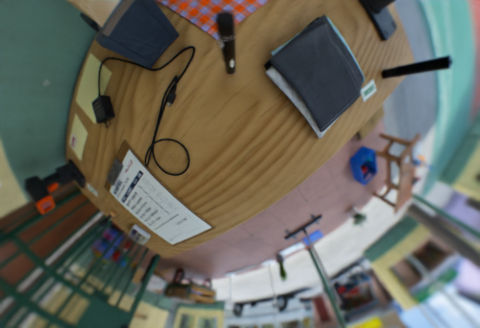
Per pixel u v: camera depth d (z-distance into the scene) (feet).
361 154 2.931
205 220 0.912
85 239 2.288
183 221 0.926
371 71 0.454
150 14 0.235
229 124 0.646
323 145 0.680
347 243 5.714
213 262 5.775
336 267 7.896
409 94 2.079
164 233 1.023
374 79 0.472
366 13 0.285
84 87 0.487
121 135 0.656
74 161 0.740
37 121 0.333
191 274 7.022
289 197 3.810
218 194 0.818
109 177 0.759
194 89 0.571
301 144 0.682
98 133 0.640
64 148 0.714
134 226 0.994
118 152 0.694
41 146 0.440
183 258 5.776
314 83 0.493
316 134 0.655
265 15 0.395
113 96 0.548
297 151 0.699
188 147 0.695
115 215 0.969
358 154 3.036
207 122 0.642
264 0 0.350
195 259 5.716
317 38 0.383
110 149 0.694
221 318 9.989
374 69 0.444
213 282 7.696
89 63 0.423
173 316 12.559
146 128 0.645
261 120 0.636
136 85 0.538
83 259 2.981
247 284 7.856
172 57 0.492
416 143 1.518
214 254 5.328
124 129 0.641
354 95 0.493
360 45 0.396
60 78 0.354
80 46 0.340
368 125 2.485
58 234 1.603
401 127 2.651
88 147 0.683
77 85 0.471
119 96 0.553
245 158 0.719
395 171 3.486
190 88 0.568
